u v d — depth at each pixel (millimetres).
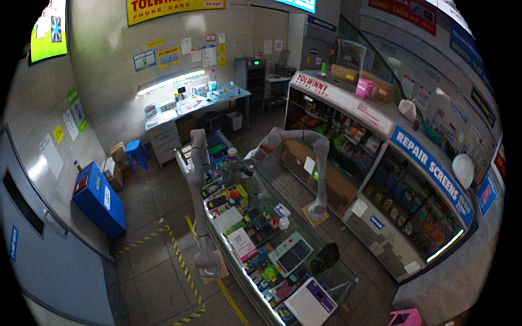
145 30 1643
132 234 1709
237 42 2826
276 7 2350
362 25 4386
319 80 1513
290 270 698
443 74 1966
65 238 640
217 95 2709
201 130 748
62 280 373
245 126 3440
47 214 466
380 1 2738
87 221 1141
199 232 635
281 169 2569
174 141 2464
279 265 687
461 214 402
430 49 2039
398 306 910
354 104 1255
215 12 2142
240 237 842
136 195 2151
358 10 3851
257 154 853
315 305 534
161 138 2277
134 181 2346
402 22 2553
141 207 2012
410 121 1103
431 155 722
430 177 720
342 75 1643
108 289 960
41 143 473
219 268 706
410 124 1037
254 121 3595
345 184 1652
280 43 3397
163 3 1470
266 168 2580
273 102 3942
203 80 2952
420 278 809
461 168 443
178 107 2472
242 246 807
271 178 2438
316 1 2921
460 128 1998
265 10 2592
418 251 893
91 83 1474
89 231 1111
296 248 775
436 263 642
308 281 615
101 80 1599
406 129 925
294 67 3587
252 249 797
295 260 731
